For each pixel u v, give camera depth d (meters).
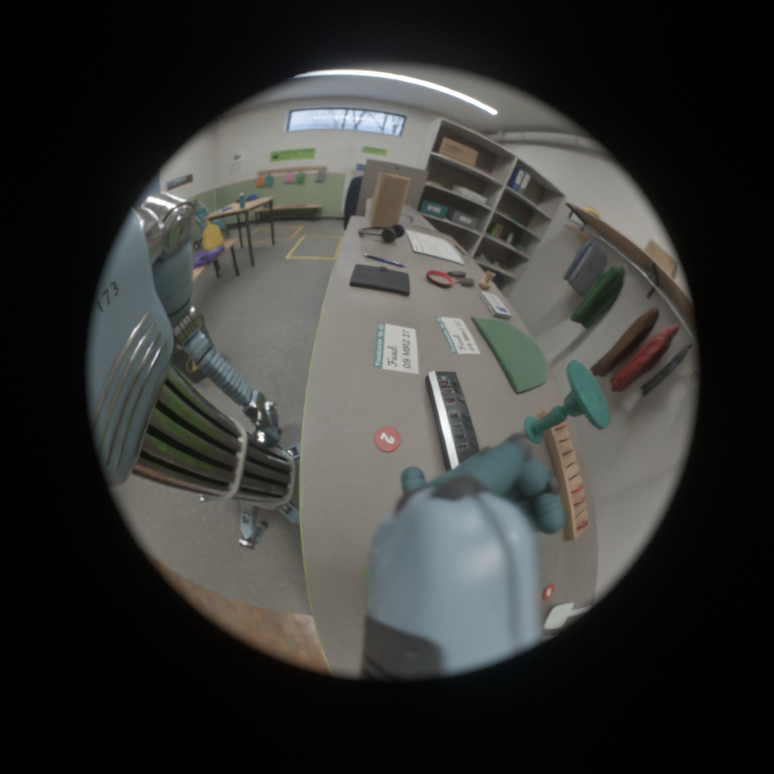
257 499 0.465
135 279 0.070
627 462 0.764
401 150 2.328
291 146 1.848
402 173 1.210
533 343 0.467
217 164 1.442
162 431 0.162
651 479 0.431
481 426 0.290
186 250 0.170
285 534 0.713
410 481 0.092
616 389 0.810
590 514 0.211
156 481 0.135
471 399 0.316
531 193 1.471
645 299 0.637
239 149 1.414
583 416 1.375
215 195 2.063
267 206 2.779
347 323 0.350
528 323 2.199
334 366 0.293
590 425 1.274
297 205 2.912
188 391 0.246
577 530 0.172
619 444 0.902
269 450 0.573
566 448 0.271
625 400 0.914
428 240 0.741
